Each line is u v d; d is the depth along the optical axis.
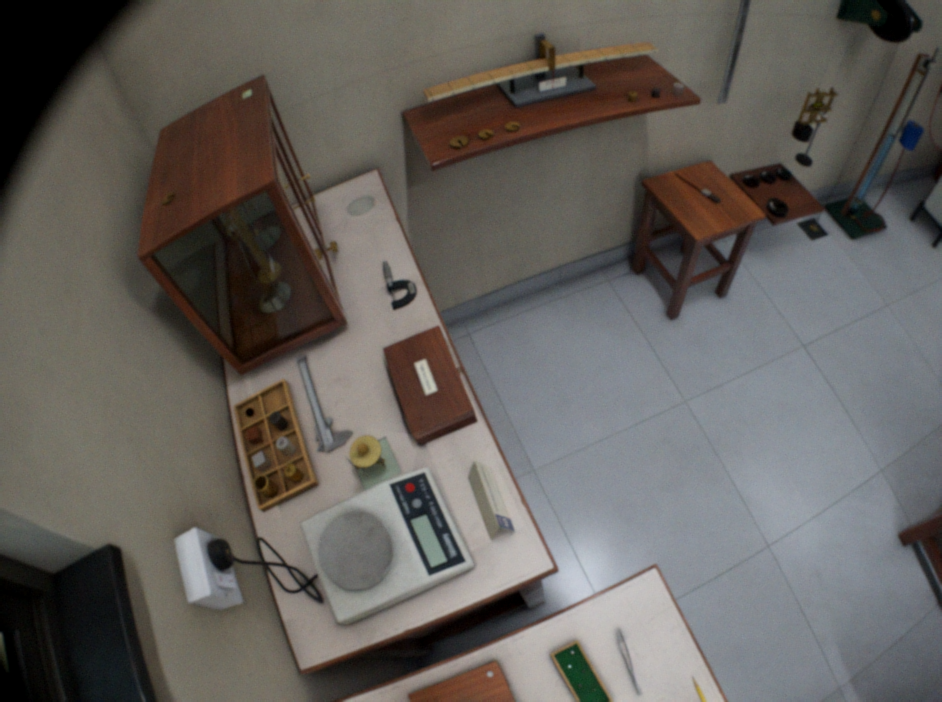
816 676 1.555
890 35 1.209
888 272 2.246
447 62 1.094
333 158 1.194
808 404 1.955
